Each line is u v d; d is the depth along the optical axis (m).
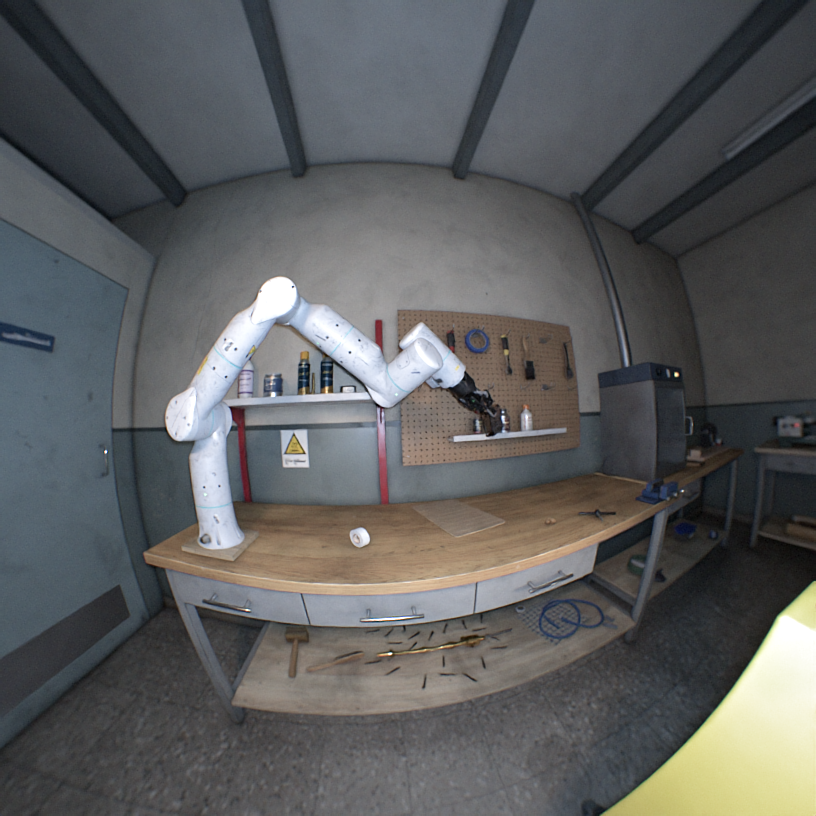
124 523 0.793
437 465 1.180
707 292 1.392
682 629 0.595
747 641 0.385
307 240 1.138
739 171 0.545
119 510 0.779
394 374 0.686
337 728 0.491
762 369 1.001
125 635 0.575
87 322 0.611
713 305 1.362
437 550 0.657
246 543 0.595
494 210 1.298
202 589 0.445
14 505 0.311
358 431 1.142
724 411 1.380
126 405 0.910
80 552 0.510
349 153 1.109
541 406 1.239
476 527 0.792
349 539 0.739
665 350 1.489
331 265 1.152
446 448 1.166
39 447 0.419
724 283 1.199
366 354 0.661
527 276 1.294
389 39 0.452
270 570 0.499
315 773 0.326
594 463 1.306
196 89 0.468
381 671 0.705
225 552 0.510
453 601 0.534
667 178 0.868
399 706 0.529
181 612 0.439
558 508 0.848
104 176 0.628
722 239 1.095
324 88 0.639
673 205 1.032
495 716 0.523
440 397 1.171
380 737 0.469
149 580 0.850
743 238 0.925
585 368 1.320
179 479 0.997
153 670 0.499
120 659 0.474
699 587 0.772
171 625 0.778
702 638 0.504
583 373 1.316
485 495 1.165
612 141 0.780
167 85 0.404
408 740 0.459
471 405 0.850
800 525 0.606
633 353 1.405
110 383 0.789
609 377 1.174
